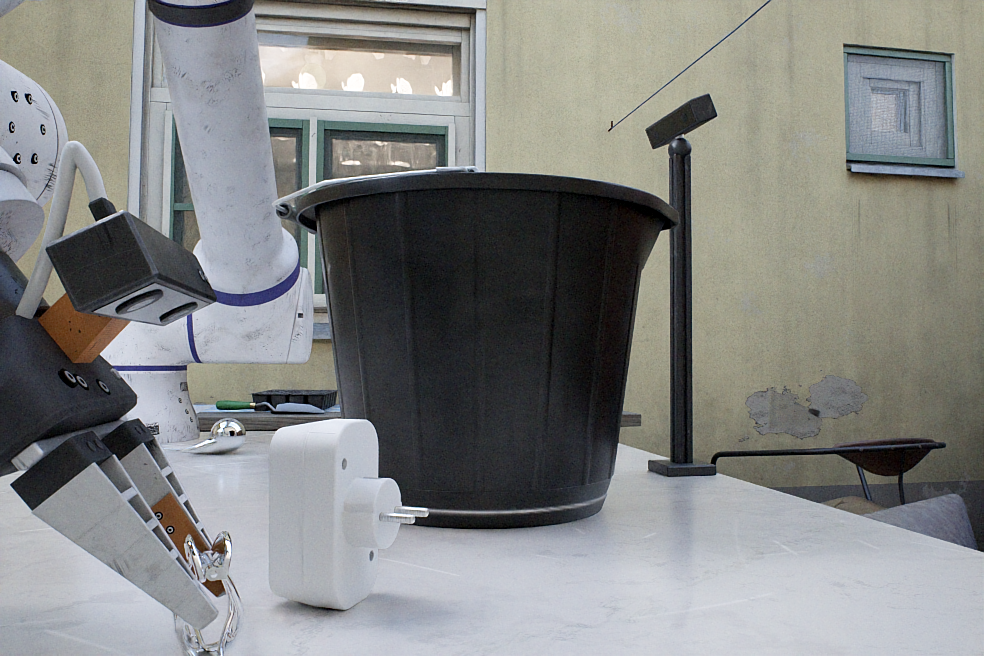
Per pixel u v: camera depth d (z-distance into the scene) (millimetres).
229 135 1023
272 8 2813
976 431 3150
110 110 2664
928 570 503
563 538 599
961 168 3182
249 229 1134
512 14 2902
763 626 400
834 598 446
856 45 3137
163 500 349
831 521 659
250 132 1040
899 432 3093
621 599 447
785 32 3077
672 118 945
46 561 517
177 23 914
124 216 274
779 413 3012
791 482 3012
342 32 2870
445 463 621
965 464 3136
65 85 2644
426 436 623
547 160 2903
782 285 3035
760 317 3015
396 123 2871
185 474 909
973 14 3220
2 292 309
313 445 419
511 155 2882
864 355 3080
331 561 412
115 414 358
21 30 2627
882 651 364
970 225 3179
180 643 319
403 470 635
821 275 3063
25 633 381
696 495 787
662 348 2948
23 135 432
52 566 505
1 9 680
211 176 1062
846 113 3125
